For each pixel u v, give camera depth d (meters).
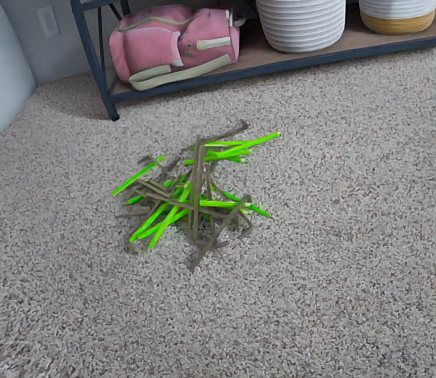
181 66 1.040
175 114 1.028
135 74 0.990
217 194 0.780
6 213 0.688
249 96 1.087
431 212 0.721
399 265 0.625
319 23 1.065
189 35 1.004
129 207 0.736
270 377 0.461
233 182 0.810
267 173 0.826
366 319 0.545
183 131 0.963
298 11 1.027
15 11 1.081
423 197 0.748
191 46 1.004
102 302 0.530
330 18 1.082
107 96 0.962
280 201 0.757
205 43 1.010
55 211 0.704
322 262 0.637
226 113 1.028
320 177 0.808
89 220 0.696
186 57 1.028
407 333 0.519
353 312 0.555
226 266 0.628
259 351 0.495
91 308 0.519
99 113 1.045
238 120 0.993
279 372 0.464
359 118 0.981
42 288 0.537
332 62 1.230
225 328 0.523
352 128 0.946
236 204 0.713
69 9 1.159
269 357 0.488
